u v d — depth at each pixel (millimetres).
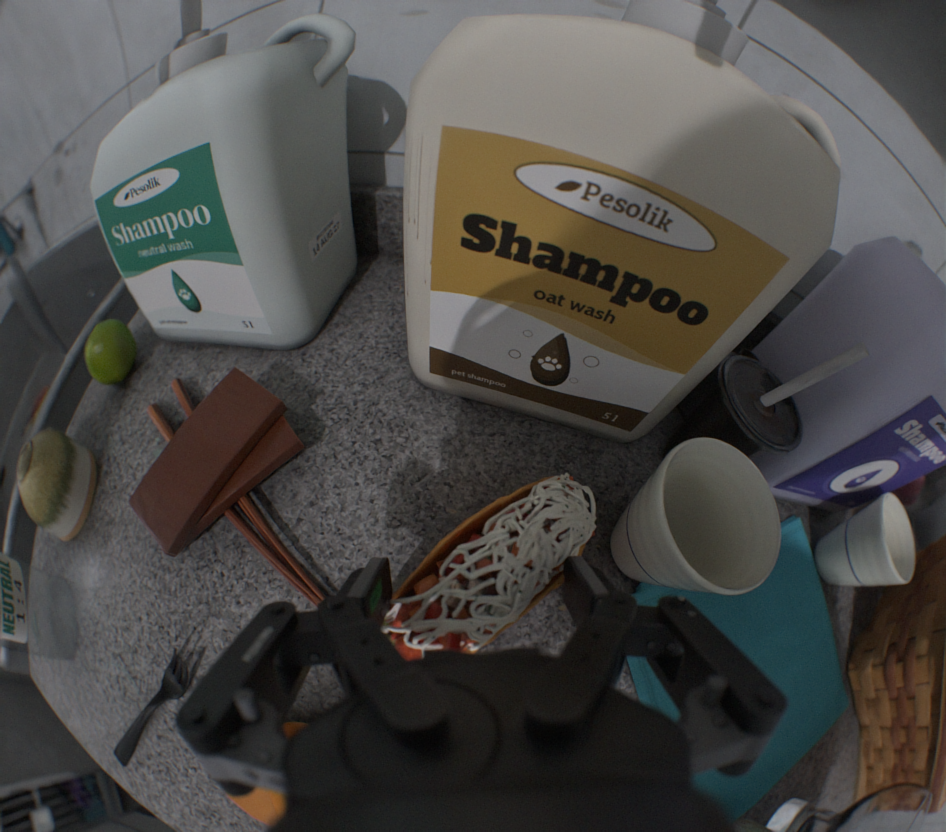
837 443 182
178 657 139
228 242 133
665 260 120
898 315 118
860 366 153
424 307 171
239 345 220
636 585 220
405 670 68
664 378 182
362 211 247
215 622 155
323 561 186
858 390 156
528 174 100
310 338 234
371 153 211
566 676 66
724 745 57
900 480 204
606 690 71
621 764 51
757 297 122
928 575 198
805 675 213
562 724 54
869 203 142
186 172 82
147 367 198
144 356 201
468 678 75
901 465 184
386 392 236
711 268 117
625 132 79
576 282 141
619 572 221
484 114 80
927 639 145
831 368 136
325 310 238
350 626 81
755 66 86
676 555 138
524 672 78
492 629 134
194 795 100
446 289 157
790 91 92
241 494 173
